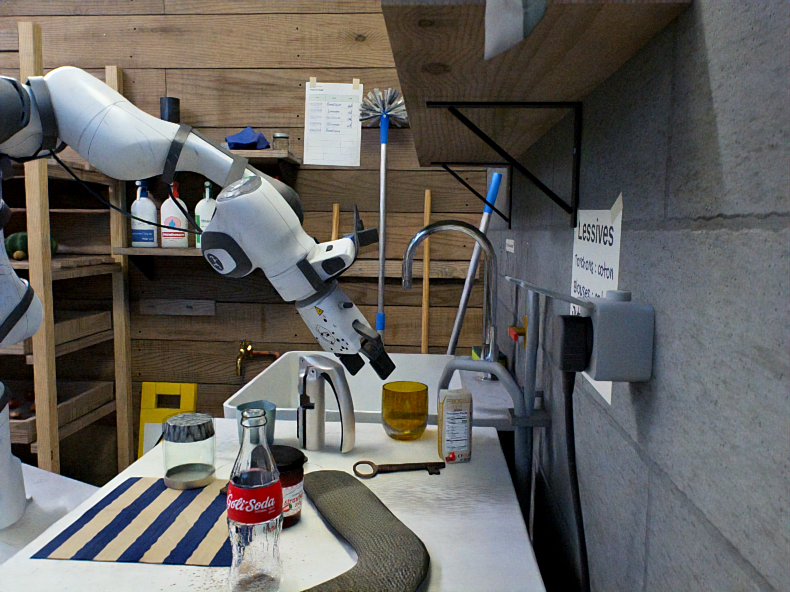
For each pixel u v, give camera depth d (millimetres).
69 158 2391
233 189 869
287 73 2308
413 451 979
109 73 2297
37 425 1935
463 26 513
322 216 2354
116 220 2350
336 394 944
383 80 2288
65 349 2083
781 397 333
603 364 531
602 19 492
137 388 2467
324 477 811
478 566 646
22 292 1039
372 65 2287
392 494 819
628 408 591
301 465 724
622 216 622
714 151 419
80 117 900
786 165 332
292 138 2330
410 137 2302
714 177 418
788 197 330
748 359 368
